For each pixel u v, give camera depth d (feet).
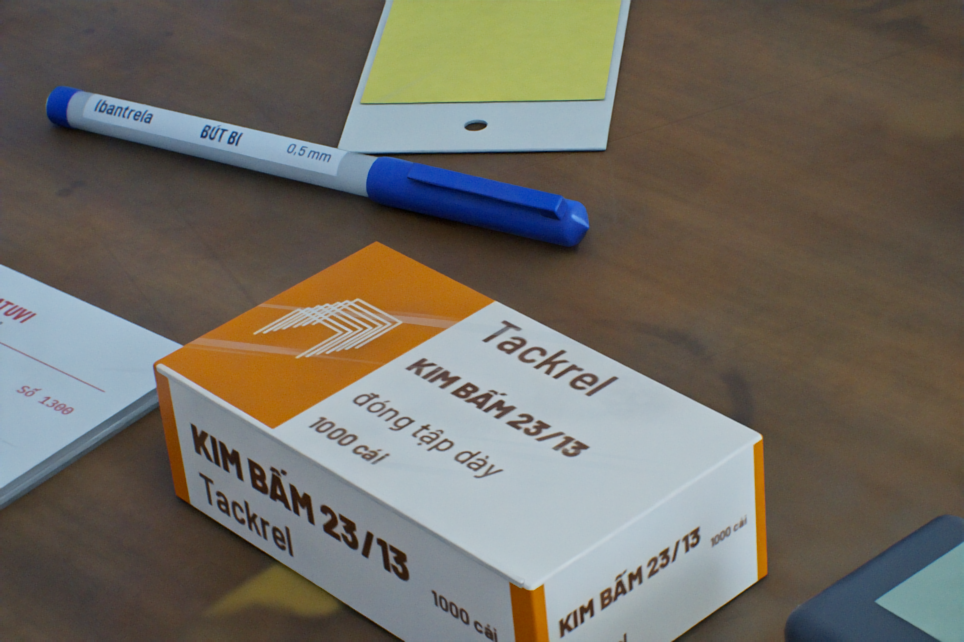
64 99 2.033
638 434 1.486
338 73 2.089
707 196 1.888
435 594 1.457
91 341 1.770
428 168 1.865
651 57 2.068
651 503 1.433
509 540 1.416
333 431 1.513
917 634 1.349
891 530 1.558
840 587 1.385
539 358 1.557
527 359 1.557
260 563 1.581
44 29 2.196
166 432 1.611
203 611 1.547
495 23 2.127
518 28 2.117
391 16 2.152
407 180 1.881
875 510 1.575
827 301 1.764
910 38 2.060
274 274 1.849
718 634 1.493
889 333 1.727
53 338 1.776
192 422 1.581
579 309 1.781
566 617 1.412
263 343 1.594
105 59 2.141
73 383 1.730
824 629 1.360
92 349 1.761
